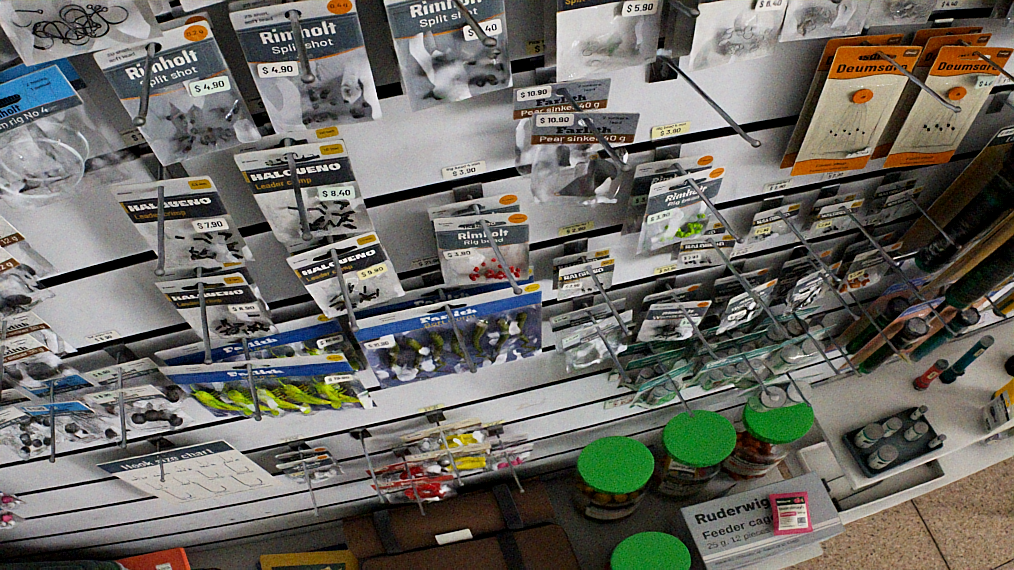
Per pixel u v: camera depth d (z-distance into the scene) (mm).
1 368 458
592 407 1025
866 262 772
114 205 448
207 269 529
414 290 613
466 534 1117
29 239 448
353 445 927
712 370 836
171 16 337
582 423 1077
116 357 603
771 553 1032
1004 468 1744
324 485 1045
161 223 388
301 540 1257
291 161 413
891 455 1097
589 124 418
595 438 1163
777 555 1144
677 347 911
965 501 1700
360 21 380
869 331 968
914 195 675
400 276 620
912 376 1249
